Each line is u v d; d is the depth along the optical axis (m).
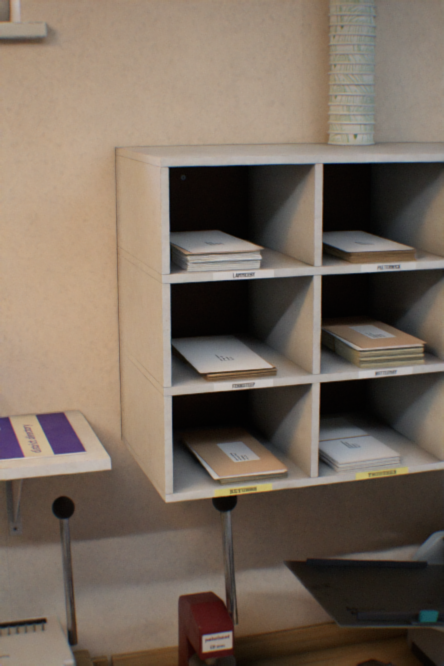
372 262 1.618
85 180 1.761
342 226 1.905
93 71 1.728
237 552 1.980
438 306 1.697
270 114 1.829
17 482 1.726
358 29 1.755
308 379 1.613
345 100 1.782
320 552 2.032
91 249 1.787
